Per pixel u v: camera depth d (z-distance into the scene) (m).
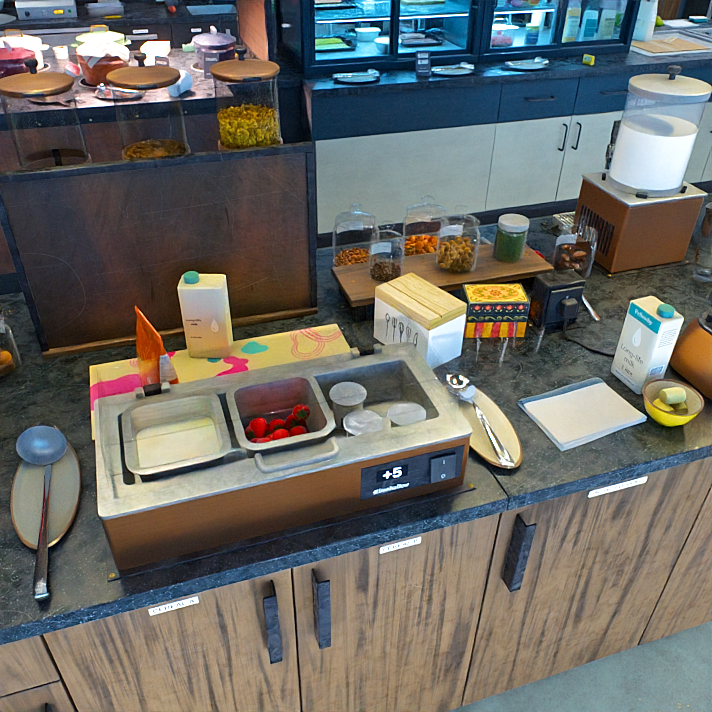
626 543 1.487
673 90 1.619
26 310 1.666
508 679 1.690
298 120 3.561
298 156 1.439
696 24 4.654
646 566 1.580
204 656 1.228
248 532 1.106
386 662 1.449
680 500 1.455
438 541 1.256
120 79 1.296
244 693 1.341
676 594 1.720
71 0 4.630
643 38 4.257
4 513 1.155
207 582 1.067
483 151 3.787
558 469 1.254
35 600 1.005
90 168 1.314
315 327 1.621
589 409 1.383
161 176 1.372
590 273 1.850
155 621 1.128
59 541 1.109
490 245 1.823
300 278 1.611
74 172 1.309
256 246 1.527
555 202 4.143
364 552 1.203
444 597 1.374
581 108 3.825
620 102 3.884
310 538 1.121
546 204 4.130
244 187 1.440
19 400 1.393
